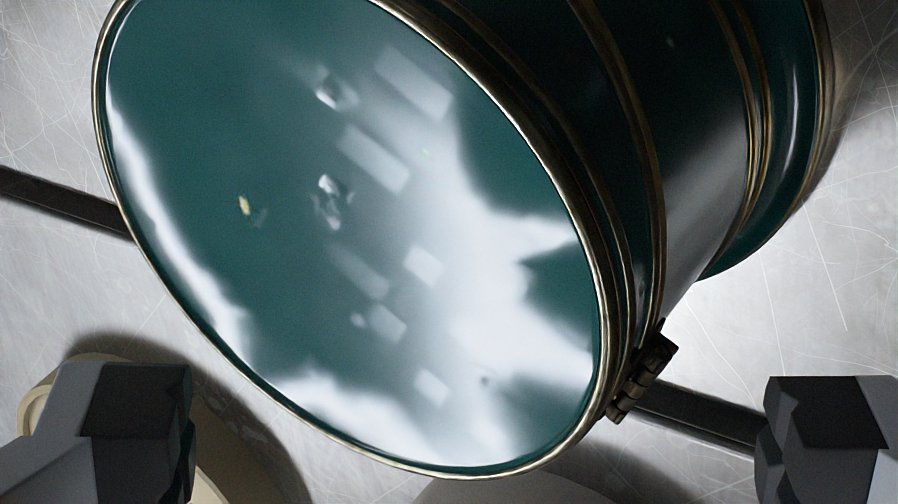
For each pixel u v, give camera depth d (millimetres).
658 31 212
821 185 255
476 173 200
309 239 230
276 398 262
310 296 239
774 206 256
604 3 207
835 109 244
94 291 418
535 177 194
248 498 417
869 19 231
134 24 223
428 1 192
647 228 207
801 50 234
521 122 189
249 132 223
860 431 161
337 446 394
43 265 425
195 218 244
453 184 204
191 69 222
